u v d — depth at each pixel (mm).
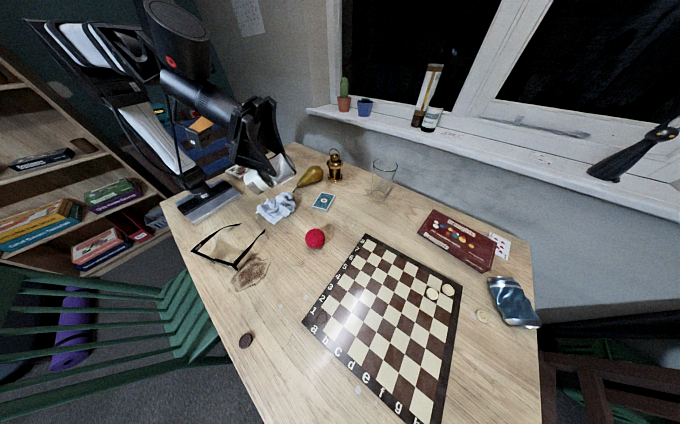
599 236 442
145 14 155
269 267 417
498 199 570
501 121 552
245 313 340
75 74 255
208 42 180
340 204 586
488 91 529
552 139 482
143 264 1170
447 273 401
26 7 647
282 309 347
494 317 329
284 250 453
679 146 357
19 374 726
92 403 671
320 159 825
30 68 714
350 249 455
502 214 590
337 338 304
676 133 297
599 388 357
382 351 289
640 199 338
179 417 653
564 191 440
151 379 735
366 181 686
